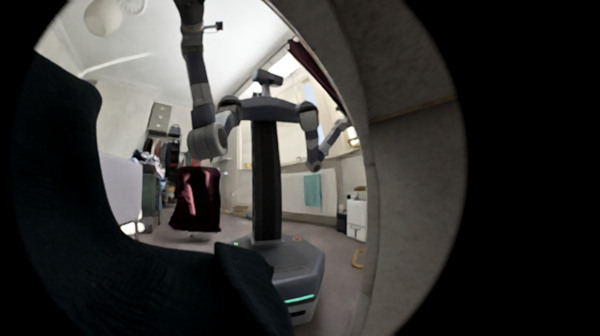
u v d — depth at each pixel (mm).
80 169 138
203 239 1143
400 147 91
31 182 66
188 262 106
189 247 943
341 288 380
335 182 1261
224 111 469
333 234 1025
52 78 98
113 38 1216
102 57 1457
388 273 76
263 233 608
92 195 143
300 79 1874
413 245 64
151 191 1474
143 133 2509
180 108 3493
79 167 138
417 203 71
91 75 1719
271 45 1762
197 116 296
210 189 1208
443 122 50
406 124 85
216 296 74
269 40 1668
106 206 156
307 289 282
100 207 145
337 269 524
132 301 53
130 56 1658
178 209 1096
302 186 1631
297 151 1925
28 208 54
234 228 1527
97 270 73
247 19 1330
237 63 2210
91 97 182
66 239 79
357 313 85
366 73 54
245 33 1567
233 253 114
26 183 60
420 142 72
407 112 75
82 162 144
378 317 63
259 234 607
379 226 103
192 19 177
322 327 230
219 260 95
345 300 308
